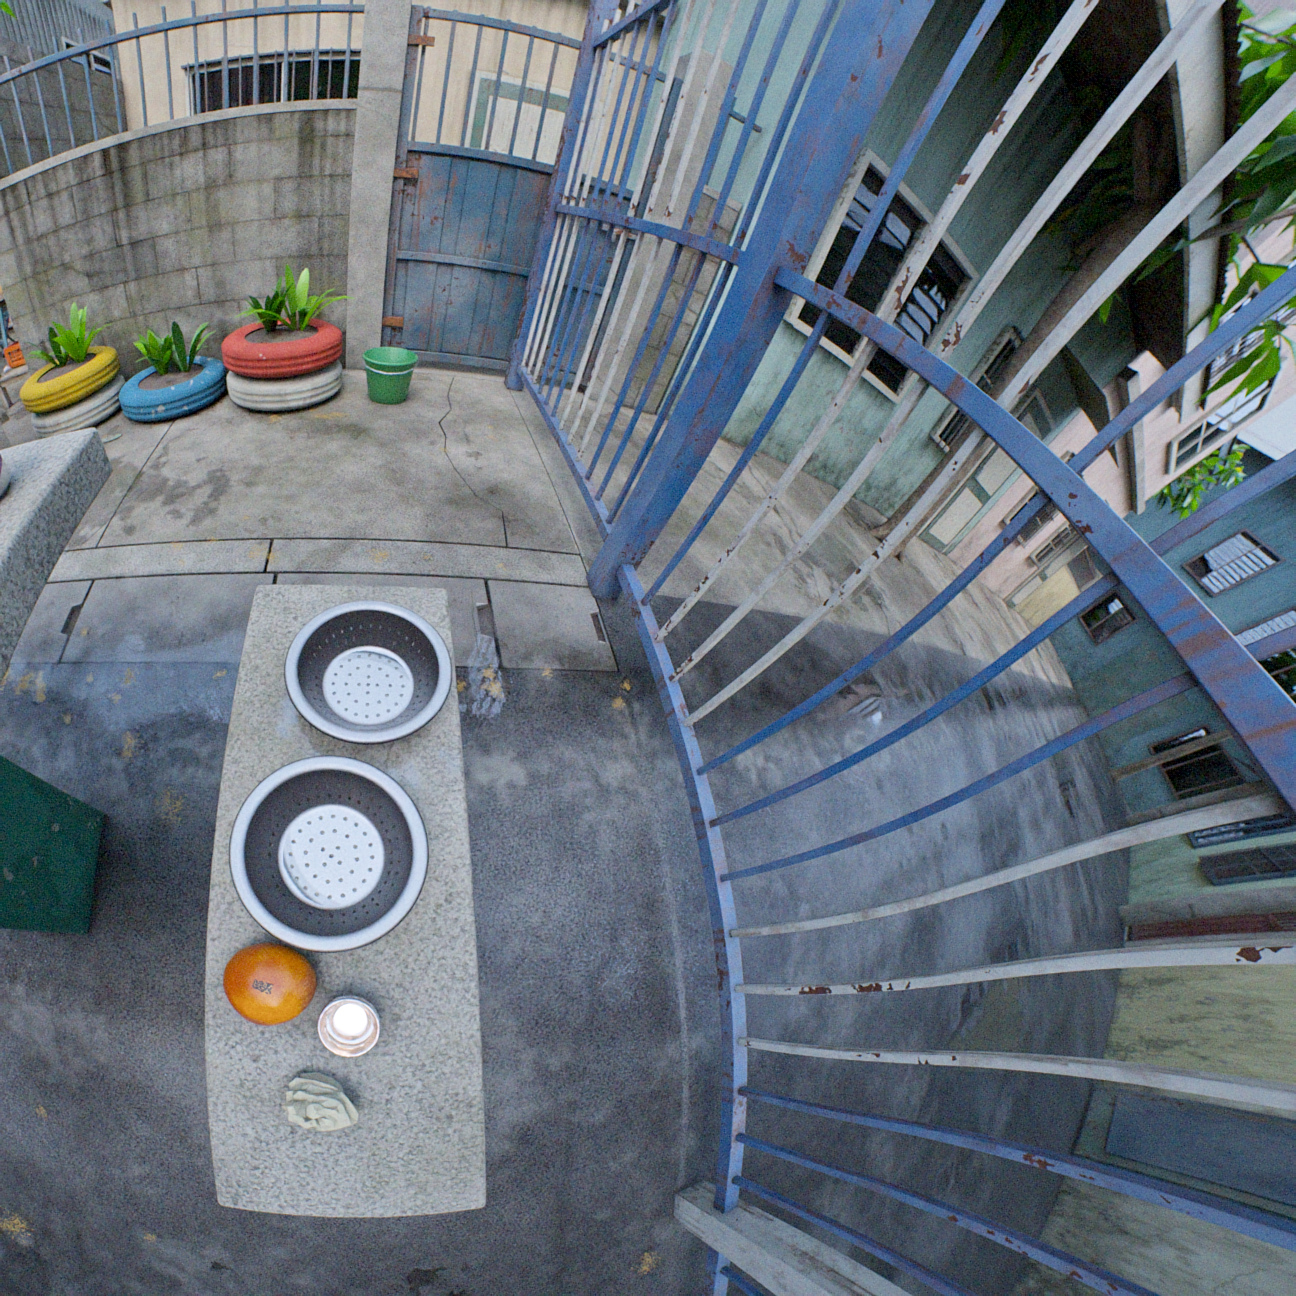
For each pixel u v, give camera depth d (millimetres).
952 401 206
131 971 691
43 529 325
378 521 1365
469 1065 366
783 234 332
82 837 742
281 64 880
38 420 1455
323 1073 350
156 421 1650
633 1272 361
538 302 1563
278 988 346
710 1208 382
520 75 996
